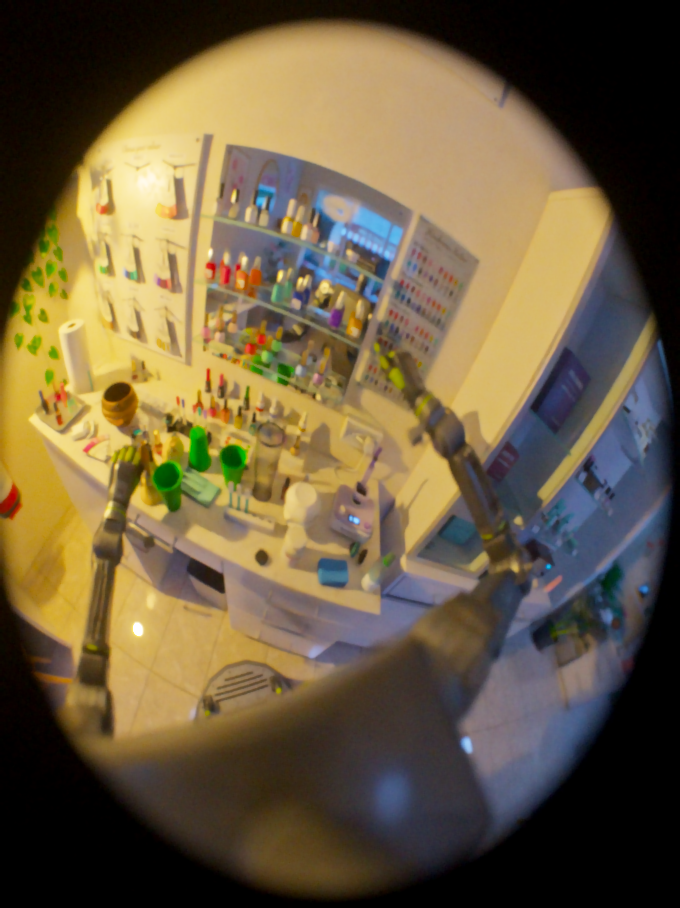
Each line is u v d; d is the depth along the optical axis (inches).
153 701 28.49
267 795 2.76
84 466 18.94
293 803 2.76
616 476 29.24
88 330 28.29
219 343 26.77
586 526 59.08
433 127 13.27
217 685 30.03
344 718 4.24
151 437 25.99
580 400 19.86
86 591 32.23
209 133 14.71
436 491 28.46
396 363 18.34
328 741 3.82
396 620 38.76
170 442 23.78
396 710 4.62
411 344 26.33
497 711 47.44
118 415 22.40
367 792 3.22
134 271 21.91
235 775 2.81
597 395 17.23
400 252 21.15
